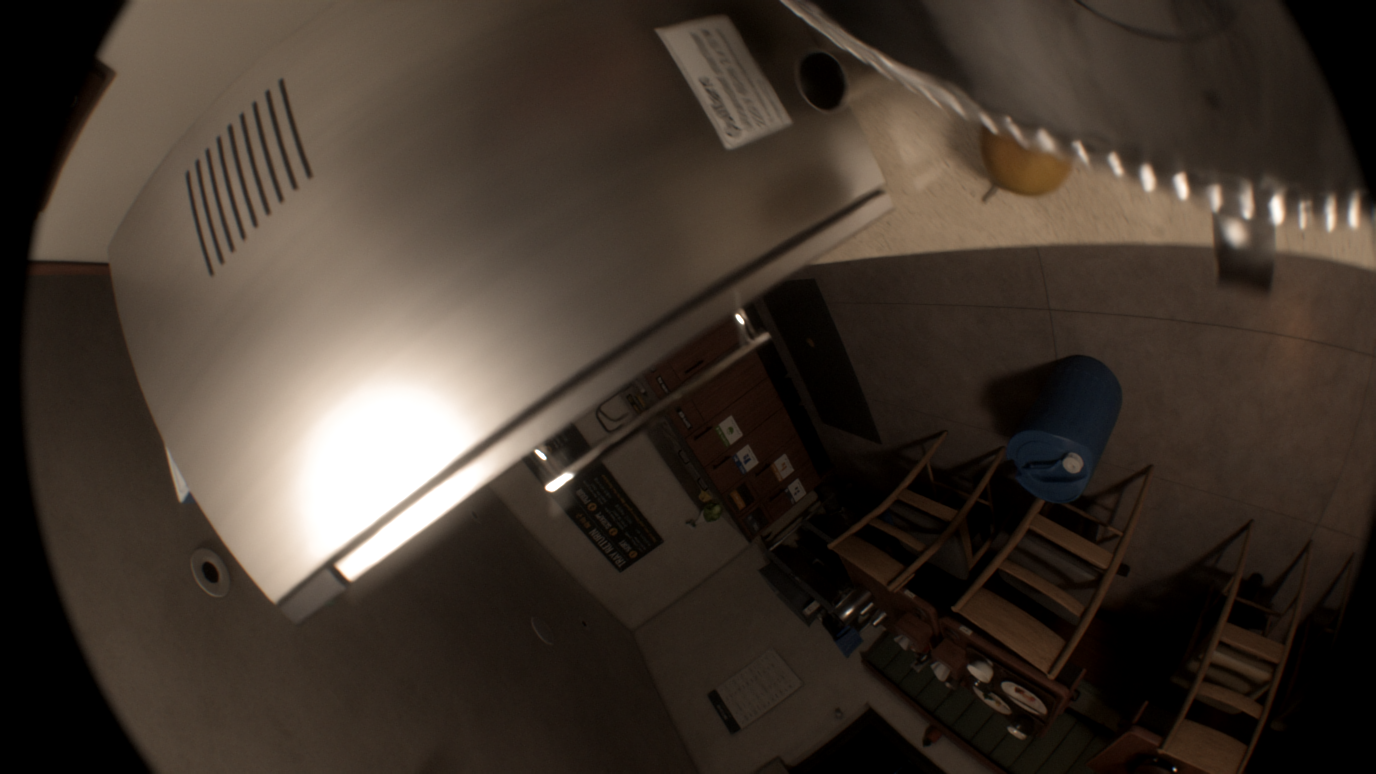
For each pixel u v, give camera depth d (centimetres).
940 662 118.5
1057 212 21.0
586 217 22.8
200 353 13.1
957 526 137.8
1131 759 37.9
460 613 134.4
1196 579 66.9
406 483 20.3
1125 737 42.0
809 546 276.1
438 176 19.0
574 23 20.2
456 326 20.7
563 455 292.5
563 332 23.2
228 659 28.6
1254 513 41.9
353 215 17.3
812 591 233.7
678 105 23.8
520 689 128.9
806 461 303.5
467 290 20.7
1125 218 16.5
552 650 181.8
